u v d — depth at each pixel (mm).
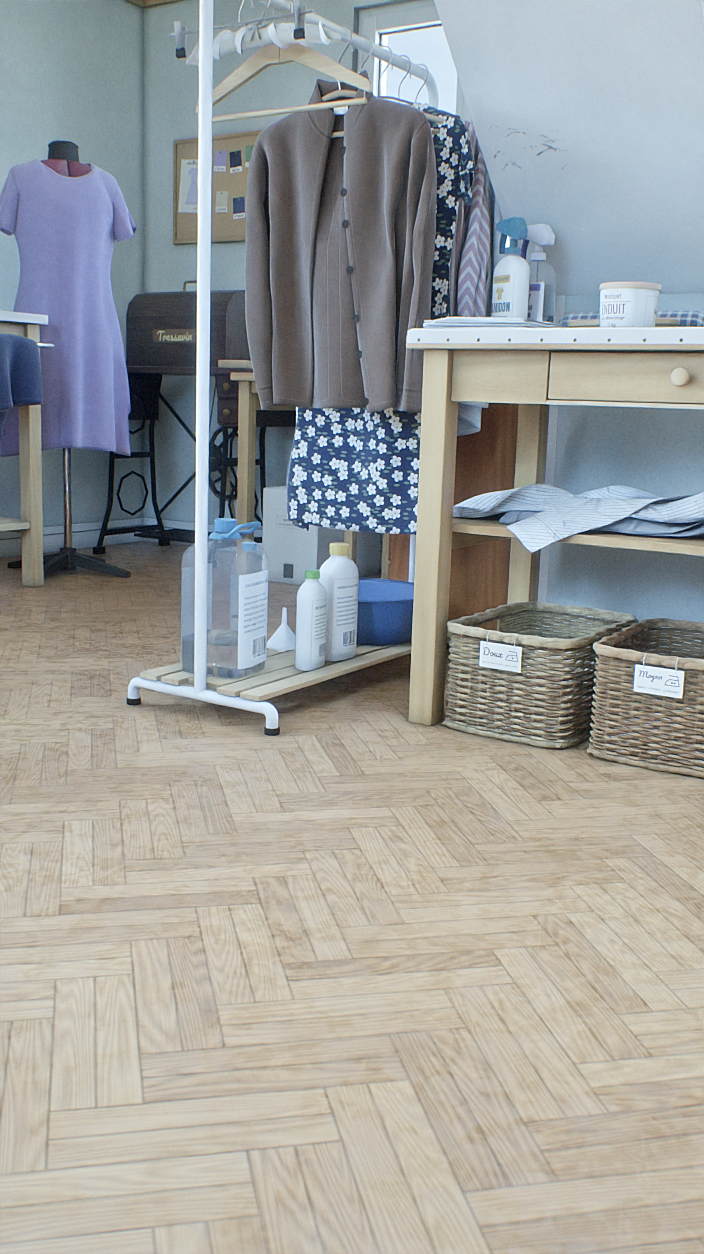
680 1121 1124
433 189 2514
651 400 2138
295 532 4249
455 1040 1255
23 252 4075
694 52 2248
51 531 4911
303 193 2660
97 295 4130
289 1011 1304
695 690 2156
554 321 2888
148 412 5079
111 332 4224
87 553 4917
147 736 2330
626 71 2336
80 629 3351
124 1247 935
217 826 1857
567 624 2686
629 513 2297
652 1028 1292
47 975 1367
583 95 2417
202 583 2408
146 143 5070
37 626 3374
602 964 1437
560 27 2320
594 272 2771
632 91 2365
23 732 2331
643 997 1359
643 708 2211
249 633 2505
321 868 1704
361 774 2136
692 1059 1232
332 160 2651
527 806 1994
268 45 2350
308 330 2736
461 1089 1166
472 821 1914
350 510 2932
